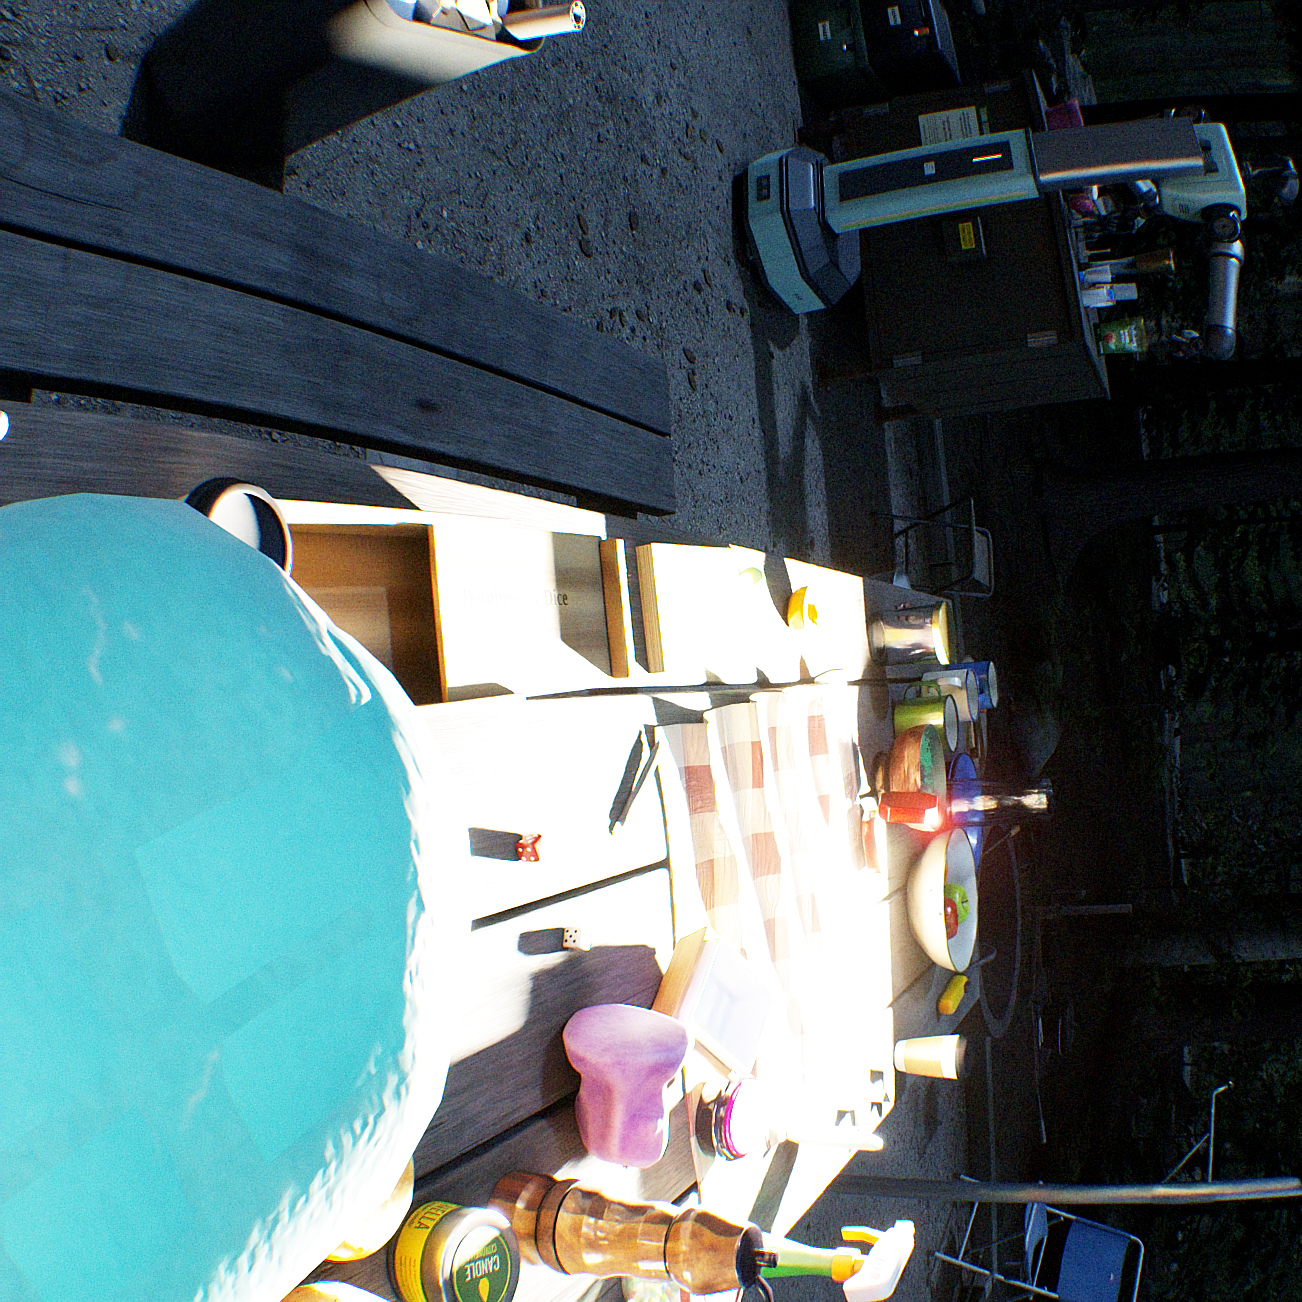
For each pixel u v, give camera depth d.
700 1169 0.954
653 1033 0.762
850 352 4.091
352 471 0.615
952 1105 4.700
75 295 0.667
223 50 1.011
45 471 0.398
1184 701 6.746
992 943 4.053
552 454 1.374
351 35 0.972
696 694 1.033
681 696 1.004
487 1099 0.689
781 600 1.248
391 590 0.640
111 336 0.715
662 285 2.644
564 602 0.749
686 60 2.840
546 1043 0.761
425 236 1.763
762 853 1.124
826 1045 1.274
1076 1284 4.218
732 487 2.972
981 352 3.486
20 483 0.383
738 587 1.098
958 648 4.883
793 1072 1.175
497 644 0.674
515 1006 0.732
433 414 1.147
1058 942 6.808
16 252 0.599
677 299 2.714
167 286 0.771
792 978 1.164
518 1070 0.726
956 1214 4.699
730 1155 0.951
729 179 3.094
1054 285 3.381
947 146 2.939
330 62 1.023
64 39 0.958
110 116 1.040
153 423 0.466
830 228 3.108
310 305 0.958
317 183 1.481
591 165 2.322
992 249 3.451
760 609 1.189
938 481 4.882
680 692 1.007
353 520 0.562
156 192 0.736
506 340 1.282
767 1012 0.975
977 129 3.440
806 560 3.466
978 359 3.524
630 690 1.627
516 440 1.299
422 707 0.595
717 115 3.036
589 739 0.853
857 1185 2.397
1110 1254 4.413
